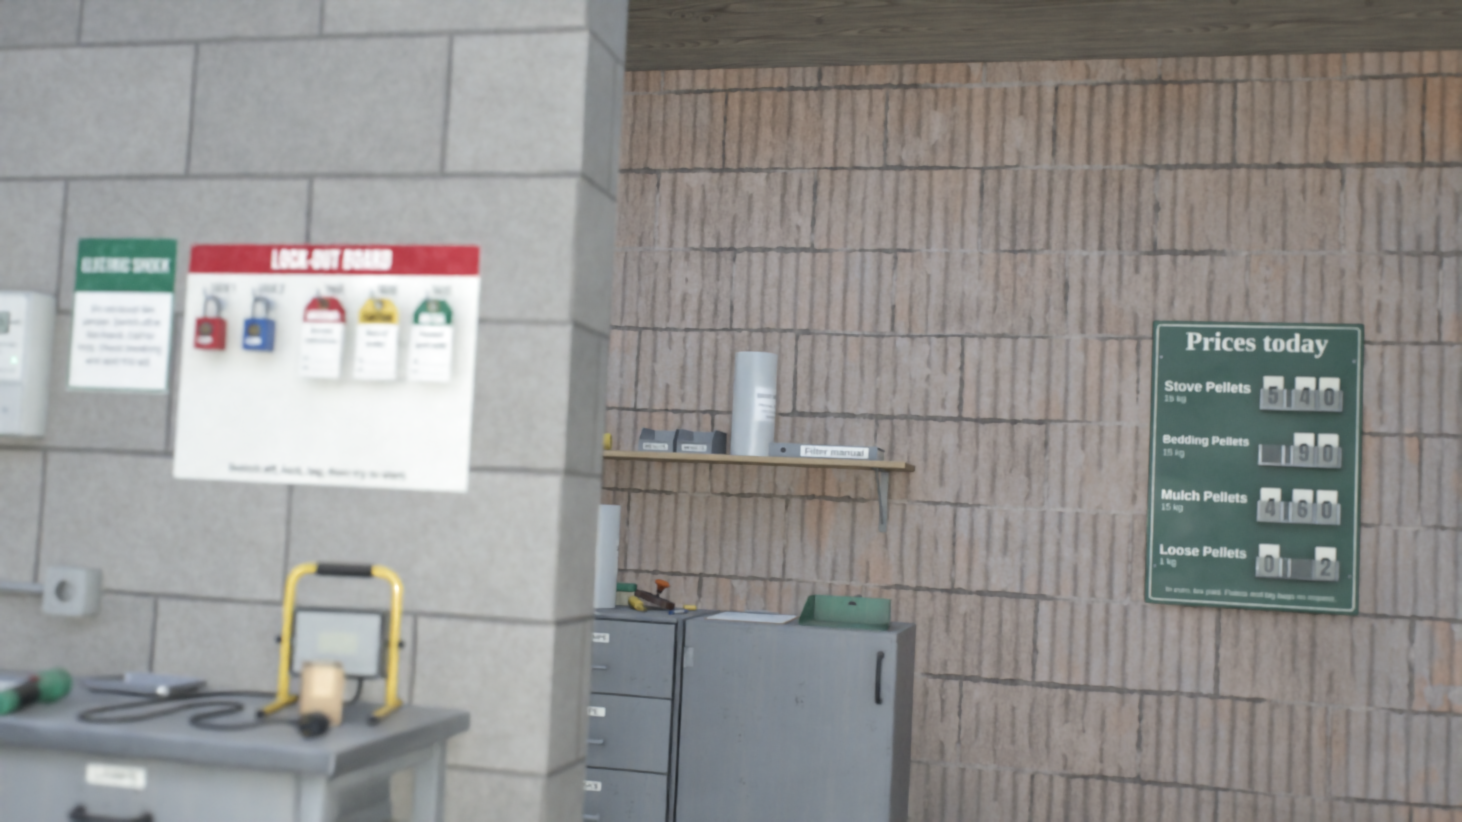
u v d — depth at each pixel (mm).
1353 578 3920
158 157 2612
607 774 3941
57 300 2639
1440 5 4081
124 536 2570
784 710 3840
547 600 2376
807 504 4315
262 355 2531
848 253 4343
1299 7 4169
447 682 2407
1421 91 4000
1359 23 4128
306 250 2526
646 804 3909
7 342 2575
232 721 2144
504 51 2468
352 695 2445
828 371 4331
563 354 2402
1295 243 4048
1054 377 4175
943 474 4228
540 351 2412
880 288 4313
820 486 4310
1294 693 3961
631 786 3922
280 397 2517
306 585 2480
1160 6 4262
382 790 2267
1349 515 3934
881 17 4456
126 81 2640
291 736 2039
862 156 4356
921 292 4283
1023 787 4109
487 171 2459
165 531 2552
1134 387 4120
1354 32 4129
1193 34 4233
